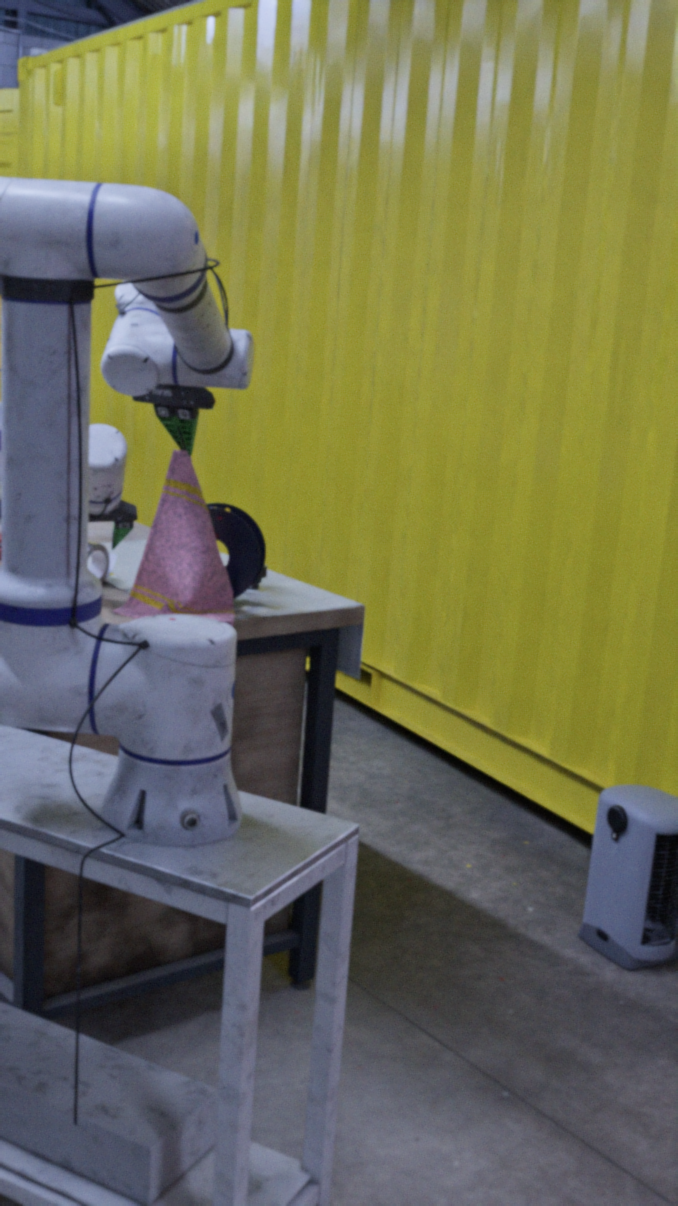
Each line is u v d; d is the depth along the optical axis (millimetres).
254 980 1762
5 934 2757
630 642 3616
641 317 3547
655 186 3473
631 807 3206
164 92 6011
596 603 3745
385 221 4556
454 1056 2830
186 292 1810
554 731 3907
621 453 3637
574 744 3849
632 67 3473
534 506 3938
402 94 4390
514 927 3426
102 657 1837
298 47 4989
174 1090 2104
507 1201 2383
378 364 4607
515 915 3493
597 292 3663
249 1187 2042
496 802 4254
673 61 3395
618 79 3556
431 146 4329
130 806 1863
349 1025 2921
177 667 1815
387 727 4896
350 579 4923
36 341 1720
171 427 2565
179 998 2981
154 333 2260
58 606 1809
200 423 5960
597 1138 2581
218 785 1887
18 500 1786
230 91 5483
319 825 1959
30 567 1807
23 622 1809
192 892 1764
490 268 4041
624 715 3646
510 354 4041
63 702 1838
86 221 1672
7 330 1733
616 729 3706
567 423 3833
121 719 1845
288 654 2866
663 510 3473
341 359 4818
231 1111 1795
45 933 2647
